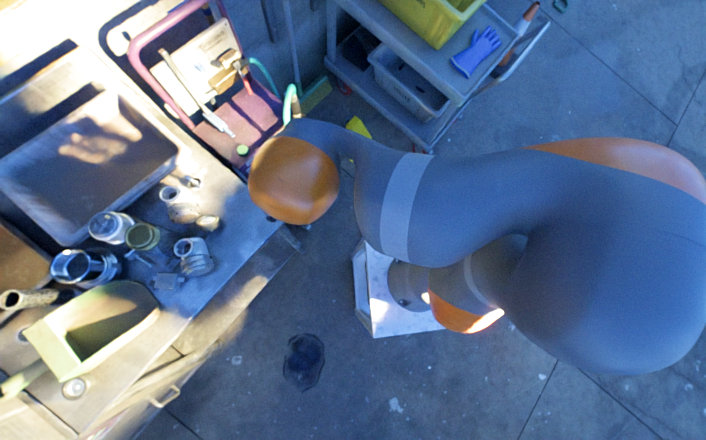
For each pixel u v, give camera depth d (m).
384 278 1.002
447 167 0.282
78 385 0.679
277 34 1.339
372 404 1.624
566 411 1.817
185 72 0.939
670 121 2.517
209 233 0.836
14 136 0.758
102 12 0.790
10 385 0.631
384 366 1.677
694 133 2.540
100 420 0.764
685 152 2.472
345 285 1.732
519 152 0.274
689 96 2.627
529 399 1.790
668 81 2.618
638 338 0.198
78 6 0.739
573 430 1.800
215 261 0.823
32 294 0.626
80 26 0.773
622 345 0.203
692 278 0.195
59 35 0.751
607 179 0.231
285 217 0.366
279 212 0.356
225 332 1.566
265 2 1.166
